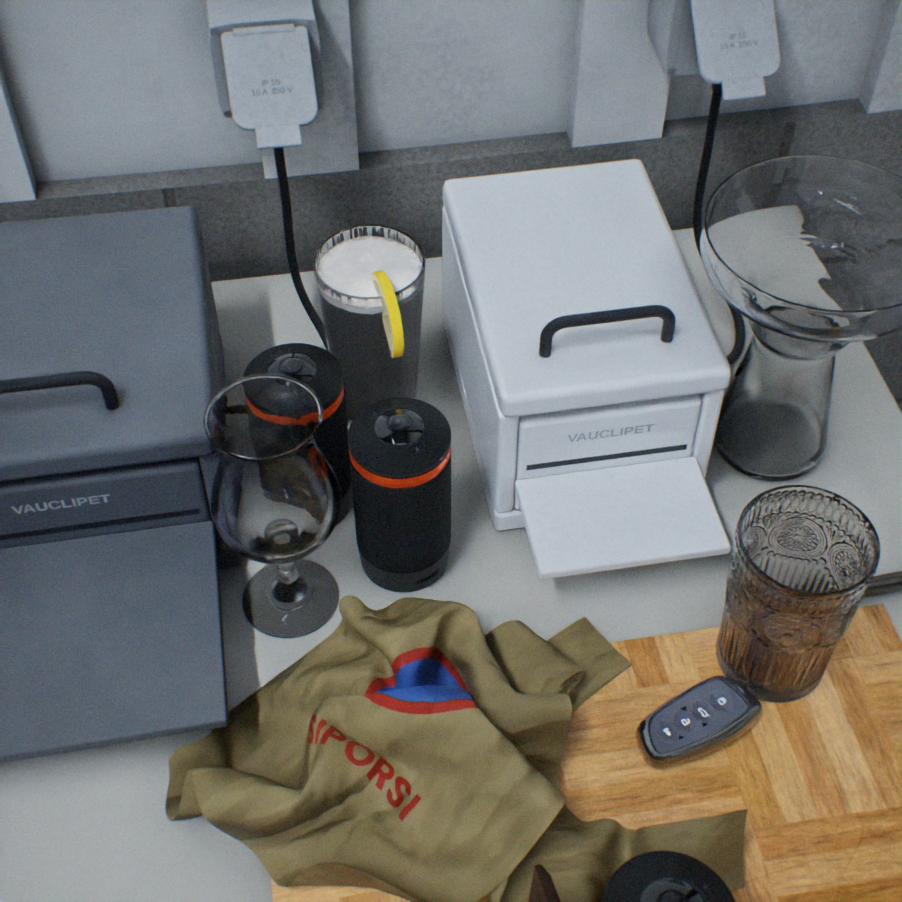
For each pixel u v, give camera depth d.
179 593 0.834
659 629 0.887
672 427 0.886
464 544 0.932
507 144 1.103
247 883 0.773
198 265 0.911
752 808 0.803
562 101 1.093
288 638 0.881
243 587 0.908
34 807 0.804
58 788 0.812
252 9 0.922
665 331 0.856
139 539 0.861
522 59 1.057
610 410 0.867
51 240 0.924
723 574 0.917
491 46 1.044
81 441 0.804
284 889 0.769
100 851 0.786
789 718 0.843
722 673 0.863
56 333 0.864
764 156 1.144
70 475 0.828
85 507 0.843
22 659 0.803
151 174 1.073
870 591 0.898
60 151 1.048
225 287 1.106
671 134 1.112
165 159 1.068
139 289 0.893
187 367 0.845
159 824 0.796
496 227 0.937
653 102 1.082
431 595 0.904
